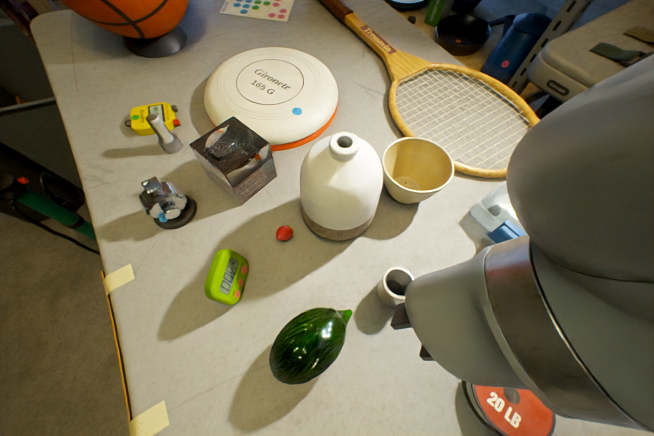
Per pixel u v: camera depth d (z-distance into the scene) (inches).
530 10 81.38
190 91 22.30
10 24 40.90
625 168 2.81
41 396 37.80
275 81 20.41
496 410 11.87
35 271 45.18
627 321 3.82
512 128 20.74
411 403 12.68
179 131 20.28
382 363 13.36
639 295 3.50
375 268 15.55
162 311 14.39
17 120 35.22
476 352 5.72
